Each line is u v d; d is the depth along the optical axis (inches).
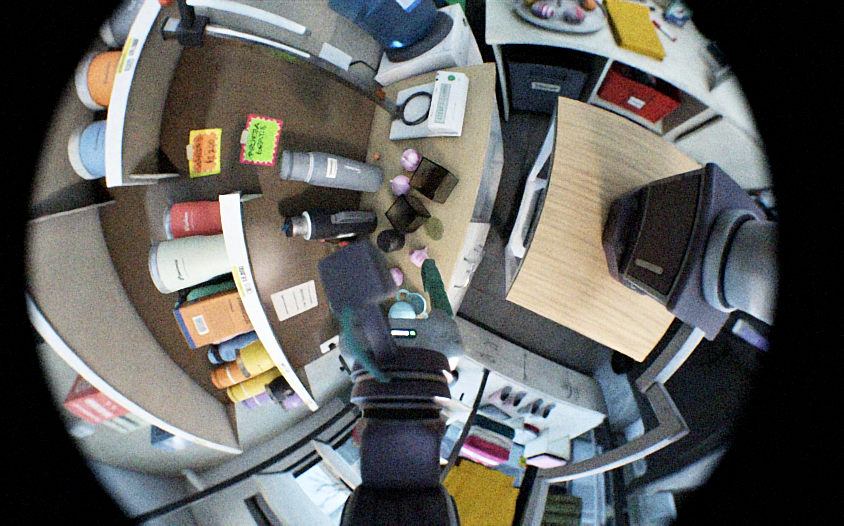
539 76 11.76
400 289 19.69
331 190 18.40
